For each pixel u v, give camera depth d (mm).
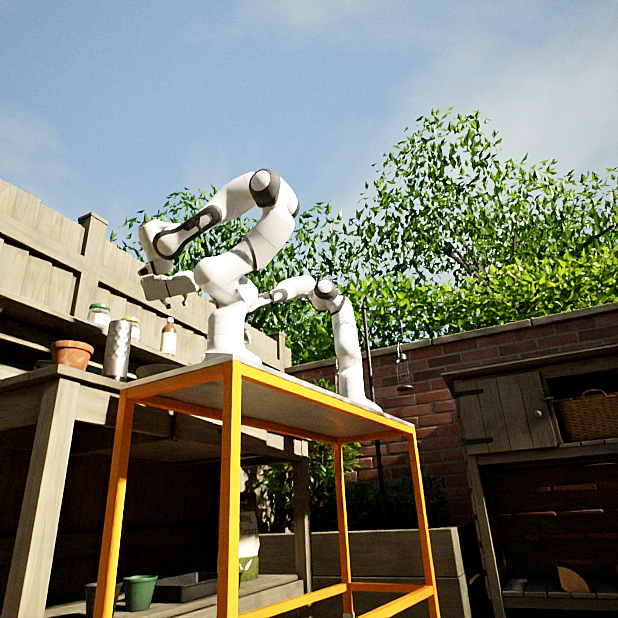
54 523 1059
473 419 2315
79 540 1721
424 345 3074
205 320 2786
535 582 2242
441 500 2558
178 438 1466
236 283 1416
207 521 2407
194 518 2326
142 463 2112
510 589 2085
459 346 2992
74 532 1734
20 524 1039
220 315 1363
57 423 1118
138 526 2015
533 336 2806
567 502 2408
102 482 1889
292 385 1272
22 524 1036
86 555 1735
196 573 1832
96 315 1799
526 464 2531
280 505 2902
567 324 2742
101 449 1572
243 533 1982
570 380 2414
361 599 2158
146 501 2079
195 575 1824
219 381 1238
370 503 2745
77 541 1713
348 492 2661
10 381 1209
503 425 2243
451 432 2836
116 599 1289
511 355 2830
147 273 1616
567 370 2217
